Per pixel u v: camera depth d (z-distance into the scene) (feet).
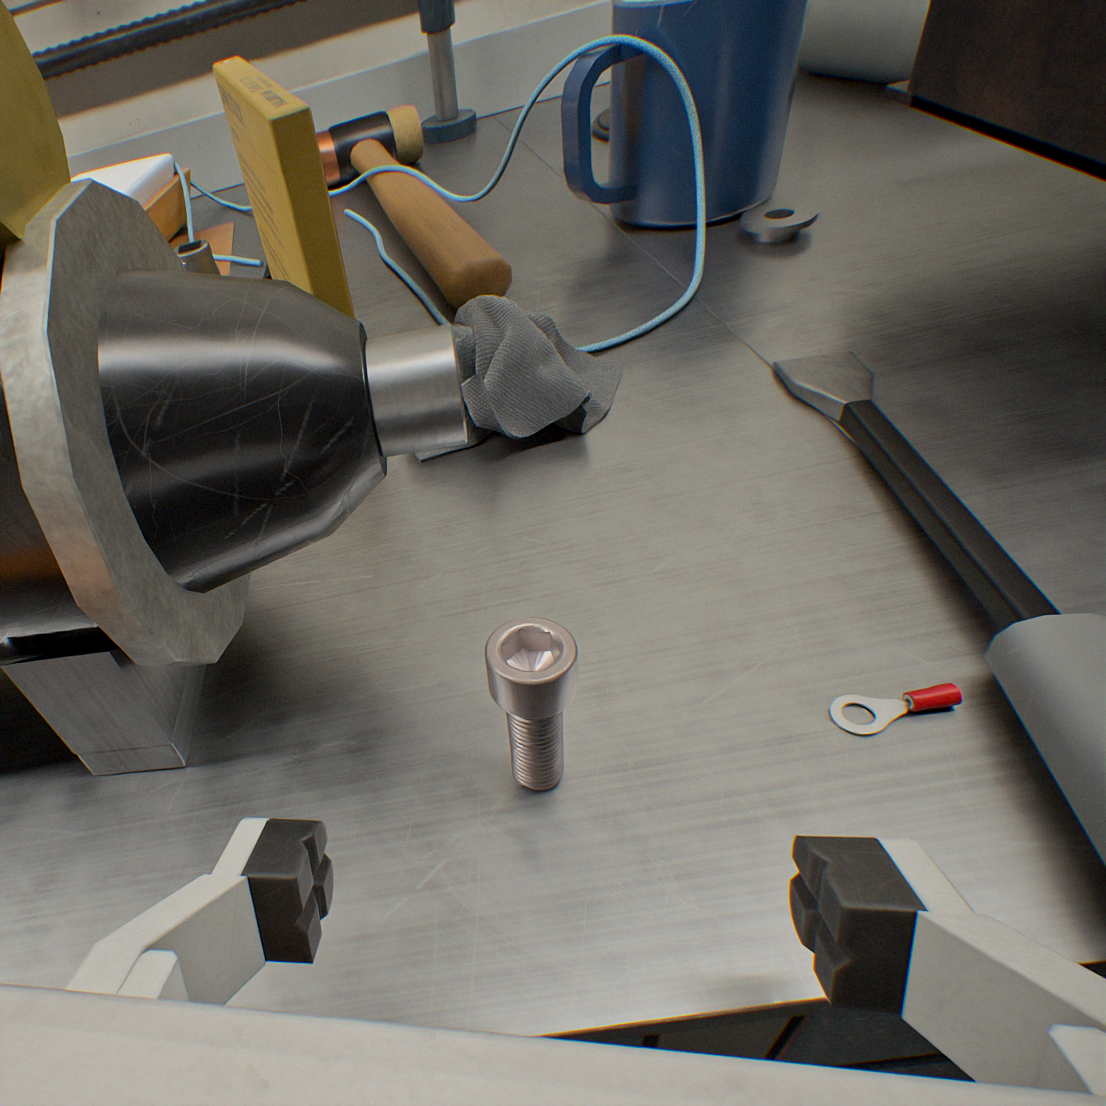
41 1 1.837
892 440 0.711
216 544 0.527
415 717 0.645
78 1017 0.277
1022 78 0.784
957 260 0.964
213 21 1.830
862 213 1.115
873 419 0.742
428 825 0.571
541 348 0.834
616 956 0.478
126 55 1.924
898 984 0.321
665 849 0.518
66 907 0.592
